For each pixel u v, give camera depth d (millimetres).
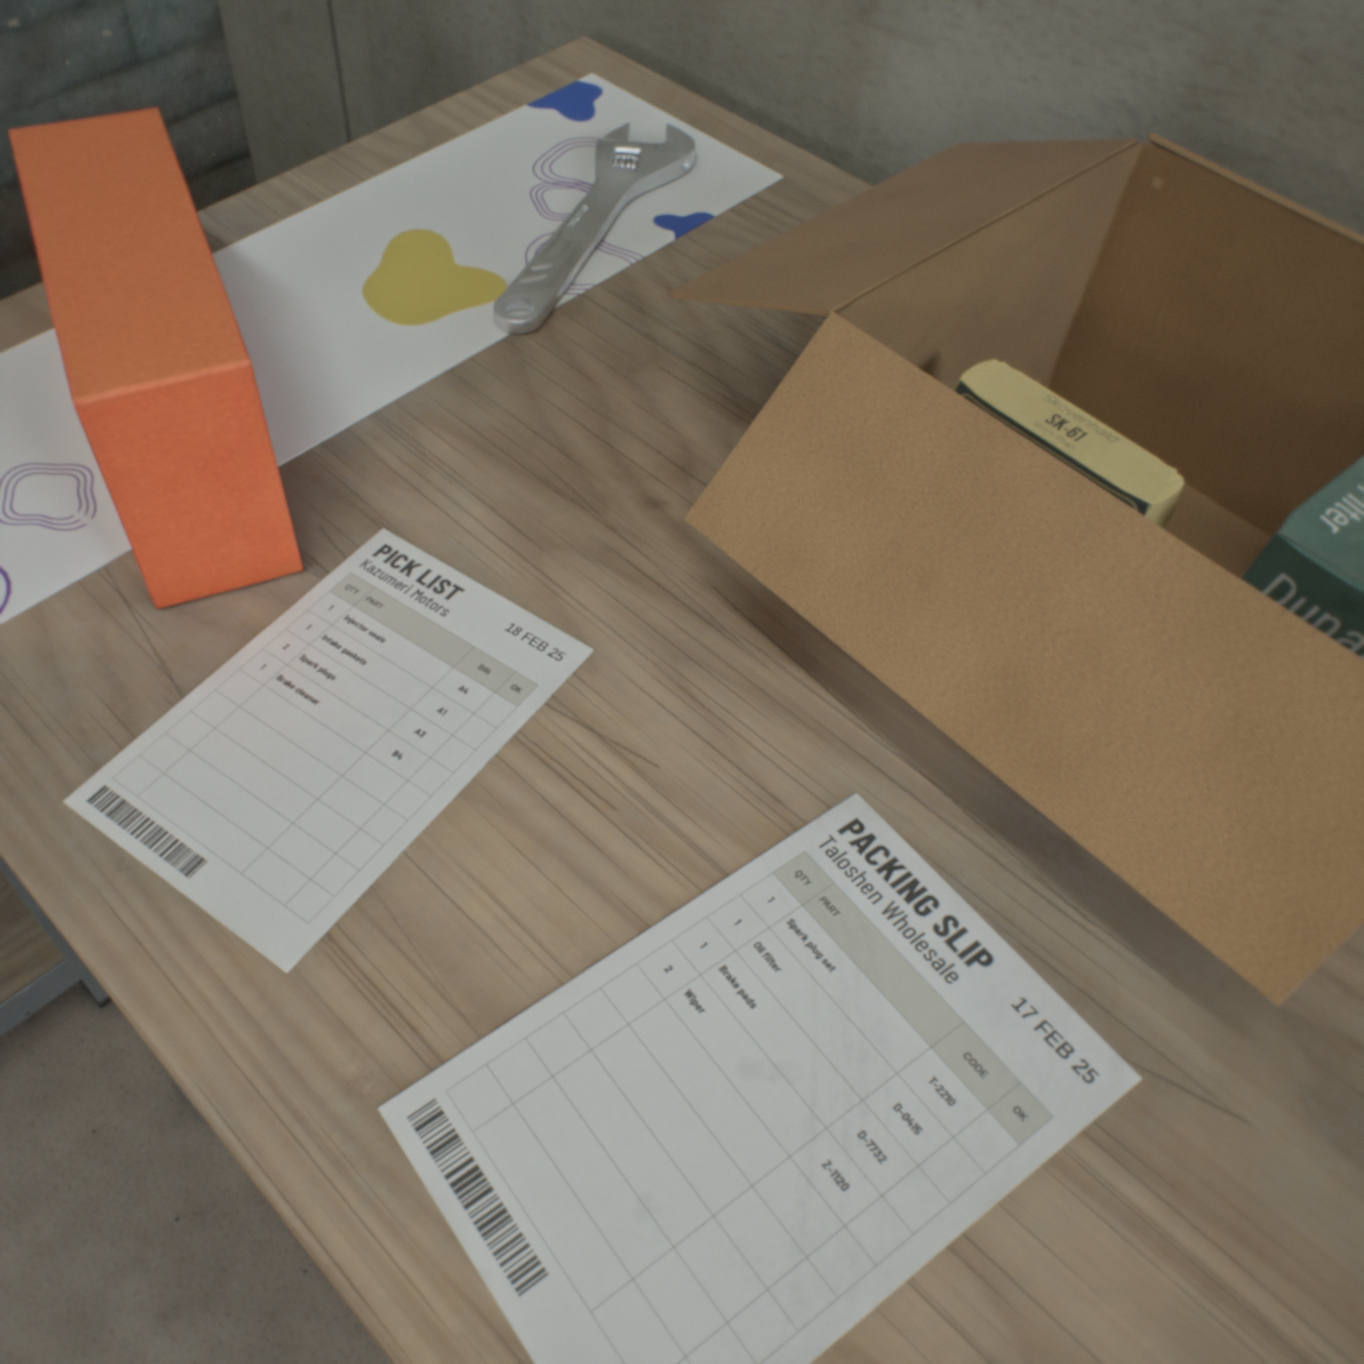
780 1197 412
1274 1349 388
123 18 1238
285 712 527
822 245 535
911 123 771
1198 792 388
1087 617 409
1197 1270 401
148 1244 1244
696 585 572
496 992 455
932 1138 424
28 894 1188
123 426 480
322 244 725
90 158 560
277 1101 431
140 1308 1210
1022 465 423
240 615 560
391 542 586
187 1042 443
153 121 579
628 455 623
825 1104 430
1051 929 471
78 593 567
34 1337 1195
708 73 867
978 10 700
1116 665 403
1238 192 520
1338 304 513
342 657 545
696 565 580
